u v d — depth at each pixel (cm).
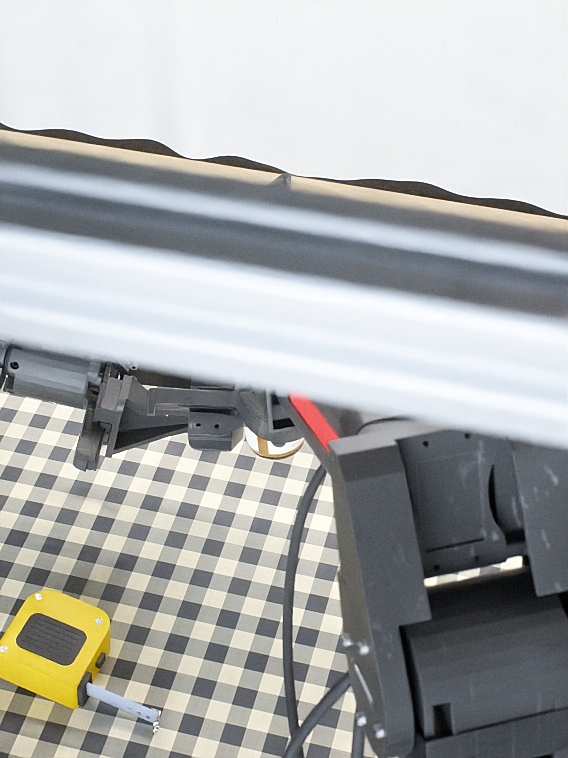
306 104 131.0
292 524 104.5
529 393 16.3
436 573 49.4
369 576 46.1
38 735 91.4
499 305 15.6
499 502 50.0
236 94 134.2
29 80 138.7
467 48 123.4
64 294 17.6
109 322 17.3
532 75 124.1
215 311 17.2
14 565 101.7
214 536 103.7
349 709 92.9
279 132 134.8
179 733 91.5
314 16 124.2
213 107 135.3
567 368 15.7
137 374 98.1
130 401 90.0
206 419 86.1
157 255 16.3
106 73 136.0
